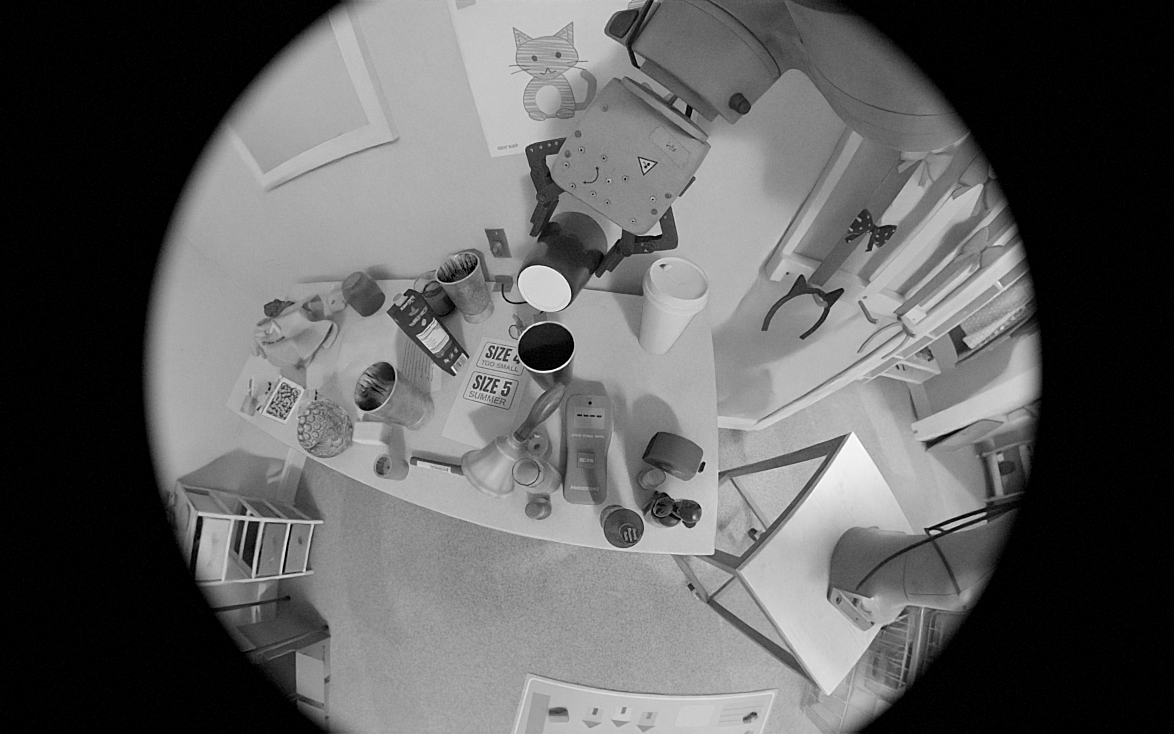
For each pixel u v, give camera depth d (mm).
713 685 664
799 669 267
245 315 667
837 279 348
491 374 425
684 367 439
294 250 459
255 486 718
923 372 1193
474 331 466
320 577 779
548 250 216
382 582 833
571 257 221
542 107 239
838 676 199
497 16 136
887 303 349
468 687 648
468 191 357
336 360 435
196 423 448
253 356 437
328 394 368
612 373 431
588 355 446
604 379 426
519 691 663
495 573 914
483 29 148
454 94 218
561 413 400
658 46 85
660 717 598
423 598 828
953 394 937
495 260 496
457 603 836
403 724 484
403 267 528
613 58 181
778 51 67
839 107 68
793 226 316
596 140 152
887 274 297
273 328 418
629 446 379
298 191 309
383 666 629
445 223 416
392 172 314
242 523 584
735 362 708
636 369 435
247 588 512
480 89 214
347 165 286
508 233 433
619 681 701
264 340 398
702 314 492
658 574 927
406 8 107
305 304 461
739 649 739
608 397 380
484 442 376
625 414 401
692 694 651
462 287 383
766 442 1183
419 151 287
